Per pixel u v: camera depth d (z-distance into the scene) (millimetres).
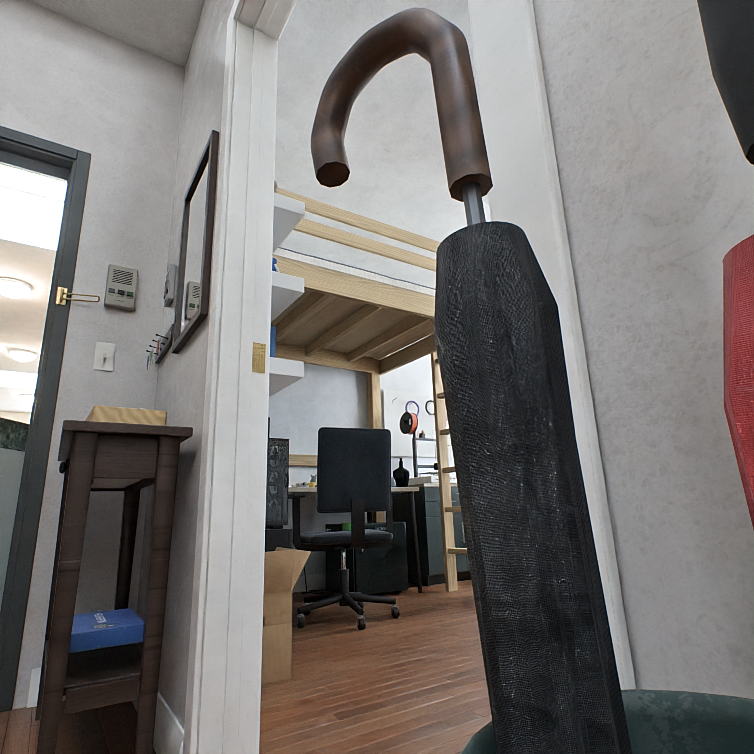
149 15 2212
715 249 290
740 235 280
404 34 296
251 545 1156
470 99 259
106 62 2259
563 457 193
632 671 297
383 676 1767
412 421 4324
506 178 424
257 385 1260
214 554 1108
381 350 4343
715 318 285
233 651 1071
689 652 277
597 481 324
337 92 326
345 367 4341
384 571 3490
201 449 1275
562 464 193
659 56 334
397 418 4648
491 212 436
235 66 1463
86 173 2085
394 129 2917
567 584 181
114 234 2094
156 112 2333
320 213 2972
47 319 1929
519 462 191
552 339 217
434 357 3994
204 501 1138
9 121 1979
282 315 3510
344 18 2254
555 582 181
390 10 2225
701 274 295
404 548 3624
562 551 183
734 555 264
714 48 146
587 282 360
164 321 2063
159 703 1301
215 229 1374
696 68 312
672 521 292
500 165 432
